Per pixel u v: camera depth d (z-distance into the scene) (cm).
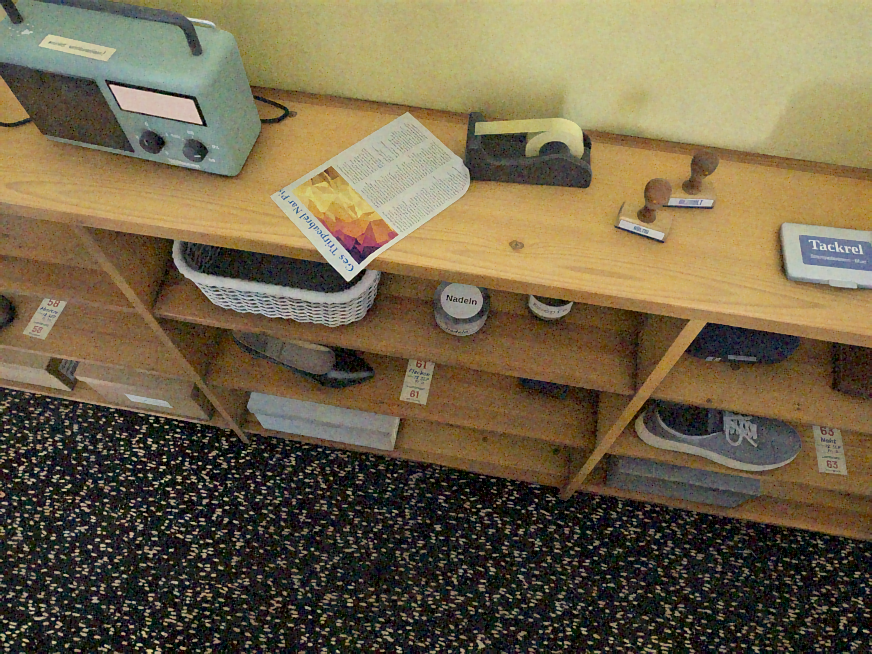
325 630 139.8
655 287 72.1
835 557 146.5
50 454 157.6
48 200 77.7
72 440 159.3
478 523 150.2
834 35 66.4
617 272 73.0
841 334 70.5
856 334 70.0
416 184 78.7
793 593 143.0
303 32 78.2
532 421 121.7
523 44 74.2
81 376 138.9
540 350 98.5
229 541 148.3
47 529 149.4
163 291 103.3
